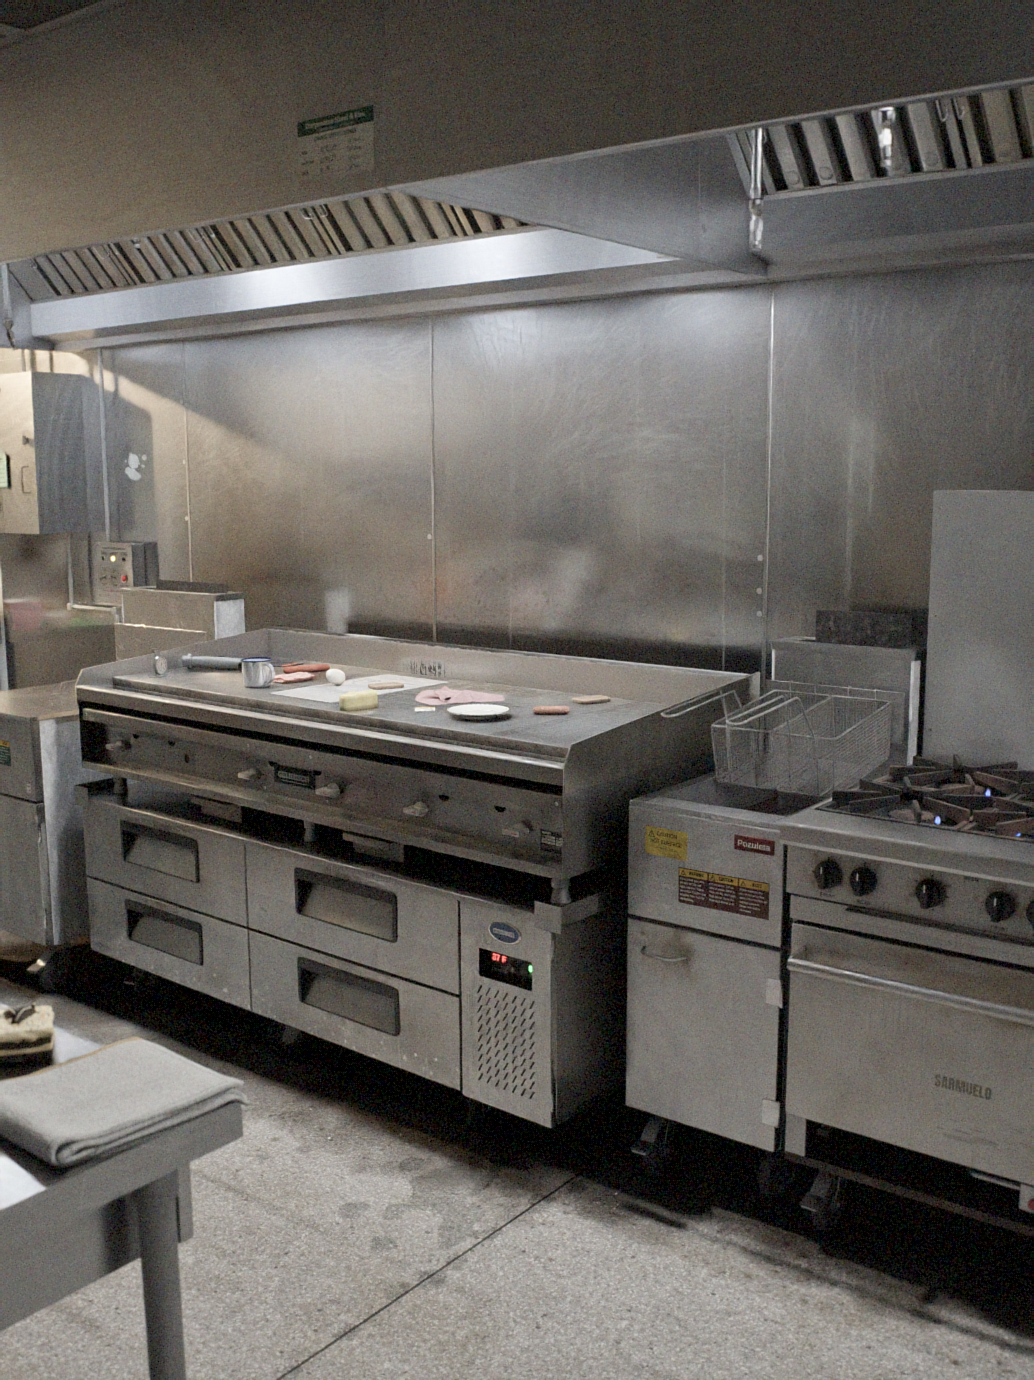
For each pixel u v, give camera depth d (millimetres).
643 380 3798
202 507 5008
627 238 2945
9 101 2989
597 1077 3140
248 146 2550
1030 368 3156
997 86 1722
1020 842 2517
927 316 3287
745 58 1921
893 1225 2887
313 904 3458
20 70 2951
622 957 3167
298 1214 2948
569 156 2125
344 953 3388
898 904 2594
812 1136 2855
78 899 4228
